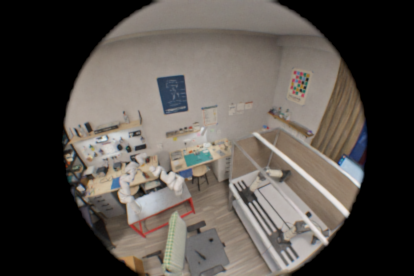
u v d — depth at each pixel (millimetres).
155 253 1734
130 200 1596
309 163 1399
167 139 2438
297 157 1540
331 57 1570
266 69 2437
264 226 1378
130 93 1801
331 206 1212
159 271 1568
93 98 1620
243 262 1687
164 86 1939
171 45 1681
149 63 1698
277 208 1539
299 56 2058
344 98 1541
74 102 1510
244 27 1605
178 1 621
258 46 2132
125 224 2112
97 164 2132
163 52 1691
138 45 1528
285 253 1127
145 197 1955
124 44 1453
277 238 1209
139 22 959
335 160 1892
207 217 2263
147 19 919
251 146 1675
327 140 1904
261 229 1354
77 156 1859
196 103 2283
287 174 1472
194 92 2167
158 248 1840
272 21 1144
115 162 2260
